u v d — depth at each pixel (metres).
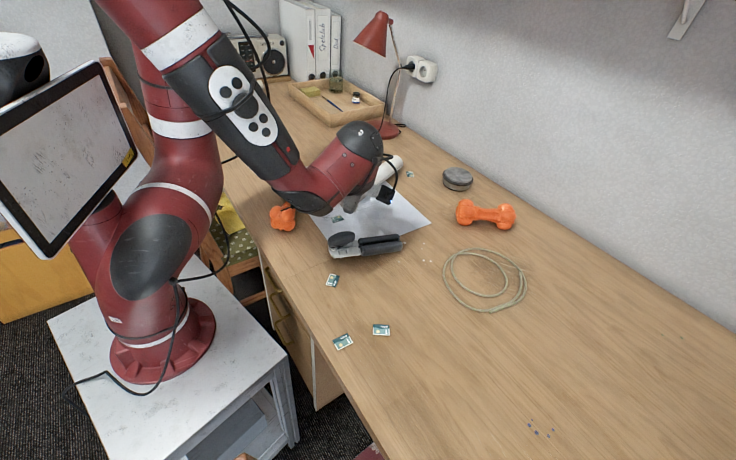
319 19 1.472
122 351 0.644
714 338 0.723
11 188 0.346
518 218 0.991
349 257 0.812
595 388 0.615
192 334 0.718
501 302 0.748
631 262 0.866
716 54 0.628
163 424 0.617
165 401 0.646
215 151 0.651
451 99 1.176
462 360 0.635
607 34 0.753
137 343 0.628
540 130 0.950
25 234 0.362
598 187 0.873
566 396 0.599
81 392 0.646
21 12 0.983
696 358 0.681
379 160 0.576
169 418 0.625
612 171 0.834
